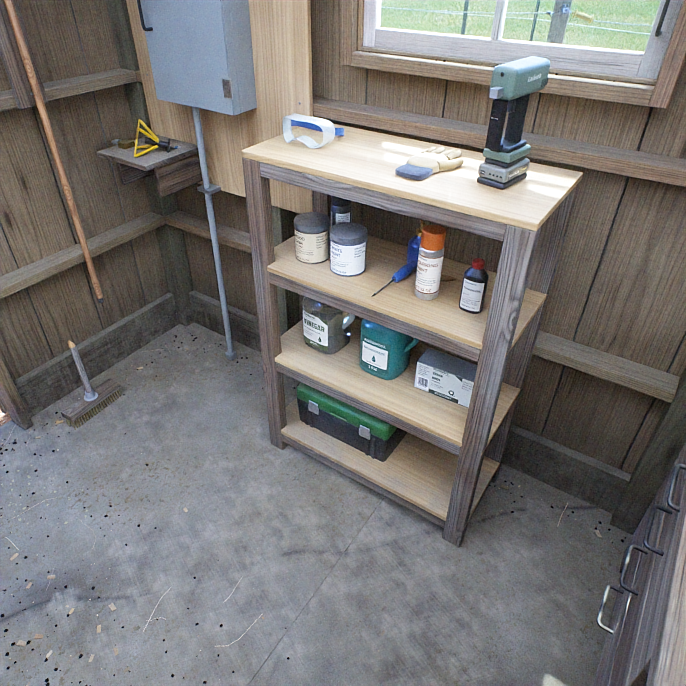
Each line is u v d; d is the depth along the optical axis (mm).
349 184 1343
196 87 1787
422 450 2017
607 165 1345
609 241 1518
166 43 1765
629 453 1821
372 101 1709
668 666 727
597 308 1633
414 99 1629
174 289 2728
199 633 1604
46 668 1530
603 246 1534
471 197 1231
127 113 2242
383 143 1541
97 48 2050
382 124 1631
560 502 1977
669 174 1281
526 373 1752
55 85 1904
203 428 2261
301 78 1686
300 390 2028
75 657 1552
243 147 1964
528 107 1463
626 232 1481
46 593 1700
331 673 1520
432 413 1665
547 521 1913
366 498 1986
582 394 1809
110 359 2556
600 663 1319
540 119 1461
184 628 1616
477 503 1836
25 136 1943
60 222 2160
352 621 1633
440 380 1686
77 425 2252
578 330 1703
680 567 839
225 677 1511
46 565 1774
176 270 2644
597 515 1935
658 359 1607
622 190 1436
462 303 1460
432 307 1485
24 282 2029
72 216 2034
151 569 1763
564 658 1556
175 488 2018
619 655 1144
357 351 1909
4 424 2275
